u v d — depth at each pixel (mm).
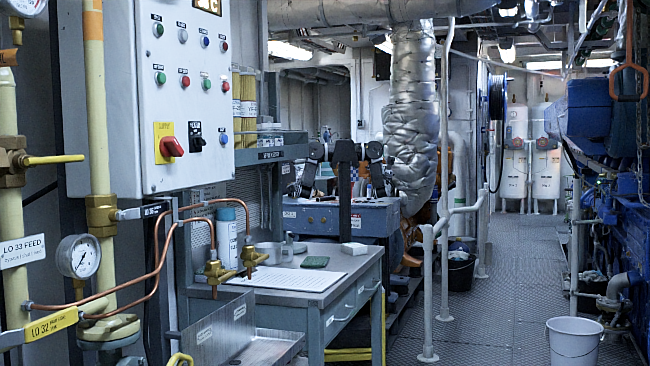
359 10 3714
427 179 3995
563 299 4238
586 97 2758
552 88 8543
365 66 6136
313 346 1514
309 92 9628
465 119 5834
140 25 1074
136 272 1643
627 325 3320
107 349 1013
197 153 1265
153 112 1112
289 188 3141
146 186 1102
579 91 2778
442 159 3755
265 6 2201
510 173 8394
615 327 3302
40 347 1499
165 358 1494
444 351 3303
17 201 847
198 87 1265
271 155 1885
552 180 8235
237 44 1990
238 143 1742
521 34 5167
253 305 1416
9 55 806
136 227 1629
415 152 3954
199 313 1626
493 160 8415
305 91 9452
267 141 1940
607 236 4655
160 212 1116
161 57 1134
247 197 2042
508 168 8413
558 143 8224
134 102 1087
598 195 3493
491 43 6193
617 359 3117
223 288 1606
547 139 8107
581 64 6374
